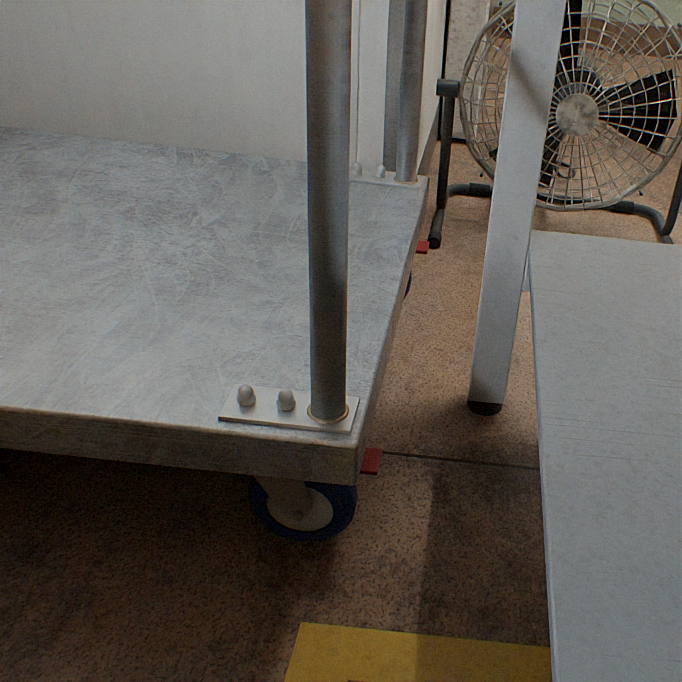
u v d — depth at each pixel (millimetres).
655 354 671
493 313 870
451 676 653
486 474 863
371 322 759
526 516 816
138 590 690
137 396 629
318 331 577
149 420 607
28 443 620
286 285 800
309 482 705
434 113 1614
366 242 901
